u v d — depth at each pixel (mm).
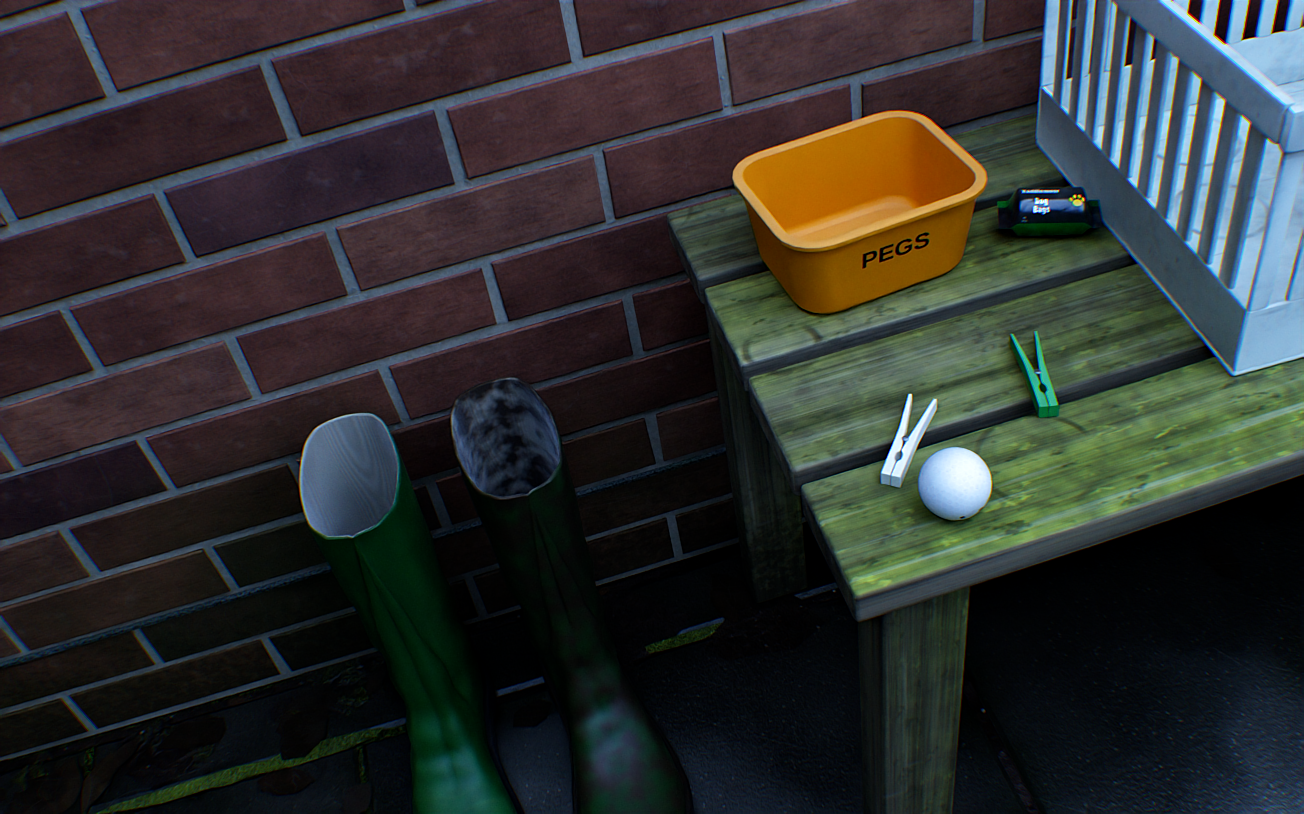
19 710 1234
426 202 967
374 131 913
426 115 916
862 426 784
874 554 710
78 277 926
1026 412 788
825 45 964
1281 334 746
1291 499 1266
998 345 818
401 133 920
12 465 1030
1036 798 1084
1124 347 799
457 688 1135
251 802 1203
